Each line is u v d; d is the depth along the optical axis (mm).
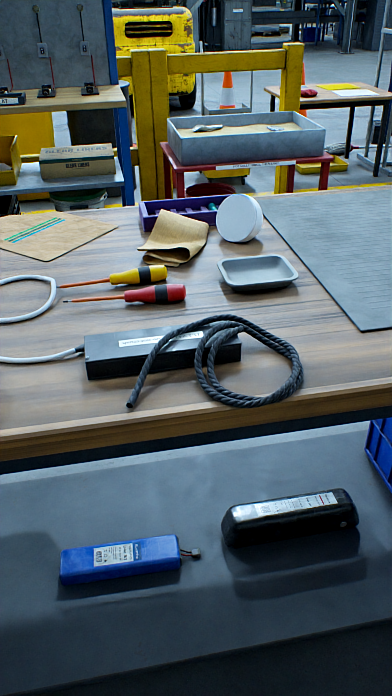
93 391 732
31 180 2648
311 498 1351
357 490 1488
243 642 1151
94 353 751
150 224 1189
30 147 3905
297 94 3288
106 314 902
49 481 1538
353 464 1568
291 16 13462
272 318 880
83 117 3887
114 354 748
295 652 1329
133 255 1096
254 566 1301
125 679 1285
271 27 16227
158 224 1121
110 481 1534
